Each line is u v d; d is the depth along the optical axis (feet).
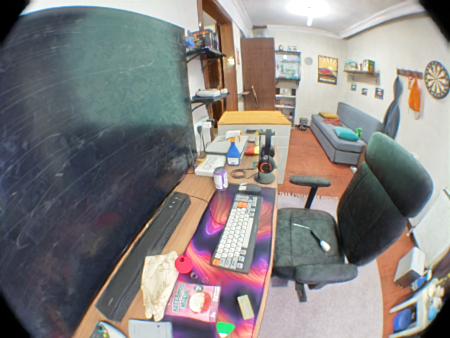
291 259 2.070
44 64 0.338
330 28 5.962
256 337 0.757
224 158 3.233
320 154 7.904
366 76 5.692
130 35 0.974
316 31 7.072
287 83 10.481
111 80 1.004
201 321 0.921
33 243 0.391
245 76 7.637
